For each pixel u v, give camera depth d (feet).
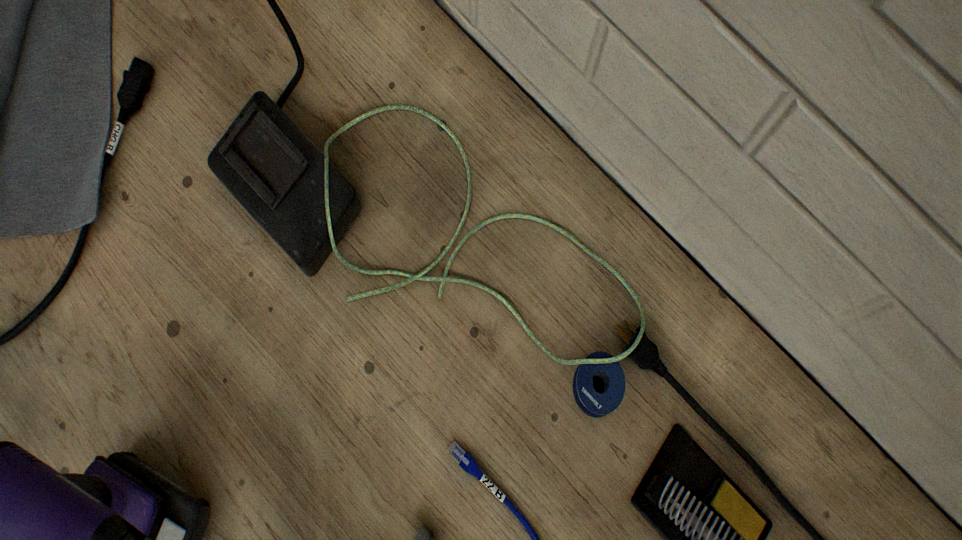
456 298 2.774
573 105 2.716
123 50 2.932
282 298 2.768
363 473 2.662
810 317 2.473
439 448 2.679
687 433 2.697
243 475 2.657
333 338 2.744
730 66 1.911
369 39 2.950
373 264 2.793
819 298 2.349
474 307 2.768
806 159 1.935
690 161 2.371
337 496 2.647
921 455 2.531
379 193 2.841
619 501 2.653
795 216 2.145
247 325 2.749
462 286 2.782
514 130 2.890
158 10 2.962
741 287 2.699
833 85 1.685
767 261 2.436
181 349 2.732
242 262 2.790
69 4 2.952
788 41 1.699
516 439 2.687
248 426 2.687
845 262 2.113
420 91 2.914
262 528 2.627
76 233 2.803
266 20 2.959
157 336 2.740
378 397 2.708
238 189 2.685
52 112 2.874
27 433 2.675
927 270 1.866
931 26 1.388
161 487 2.521
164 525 2.475
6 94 2.861
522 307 2.770
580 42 2.383
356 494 2.649
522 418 2.700
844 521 2.648
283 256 2.795
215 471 2.659
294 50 2.862
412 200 2.838
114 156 2.857
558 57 2.558
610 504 2.651
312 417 2.694
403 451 2.676
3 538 1.896
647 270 2.799
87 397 2.699
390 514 2.638
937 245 1.777
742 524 2.589
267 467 2.663
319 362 2.728
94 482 2.338
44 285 2.768
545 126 2.894
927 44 1.422
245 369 2.722
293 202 2.678
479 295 2.776
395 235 2.813
